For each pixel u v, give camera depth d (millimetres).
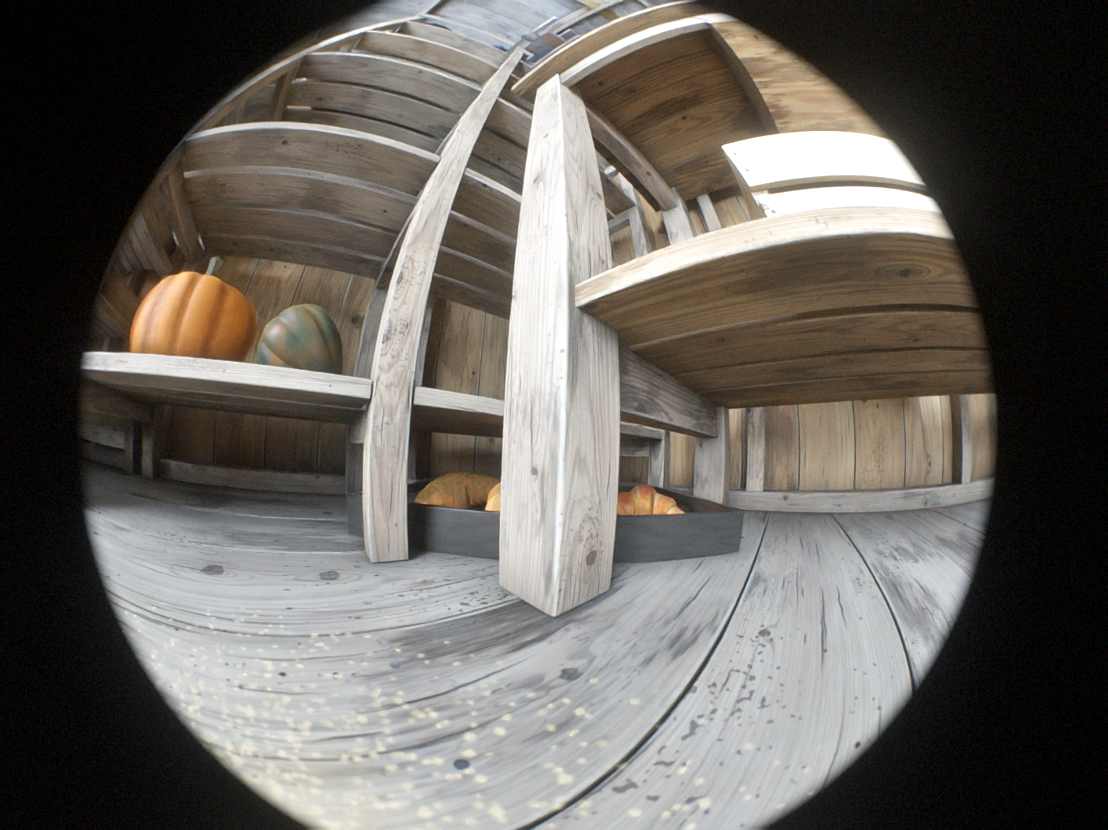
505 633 138
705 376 302
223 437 350
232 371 133
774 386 299
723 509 282
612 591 195
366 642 104
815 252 71
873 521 202
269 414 349
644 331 206
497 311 723
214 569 96
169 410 223
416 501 407
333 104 187
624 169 496
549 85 237
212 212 132
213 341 163
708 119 260
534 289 198
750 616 123
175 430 248
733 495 488
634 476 747
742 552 244
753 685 64
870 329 101
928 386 110
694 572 215
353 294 558
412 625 134
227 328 178
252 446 402
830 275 80
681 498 404
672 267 125
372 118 291
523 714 74
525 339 200
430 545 266
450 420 374
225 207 147
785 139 75
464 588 194
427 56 206
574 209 189
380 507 220
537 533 173
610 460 196
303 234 317
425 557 248
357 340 574
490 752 52
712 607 149
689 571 219
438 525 267
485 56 326
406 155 224
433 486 430
